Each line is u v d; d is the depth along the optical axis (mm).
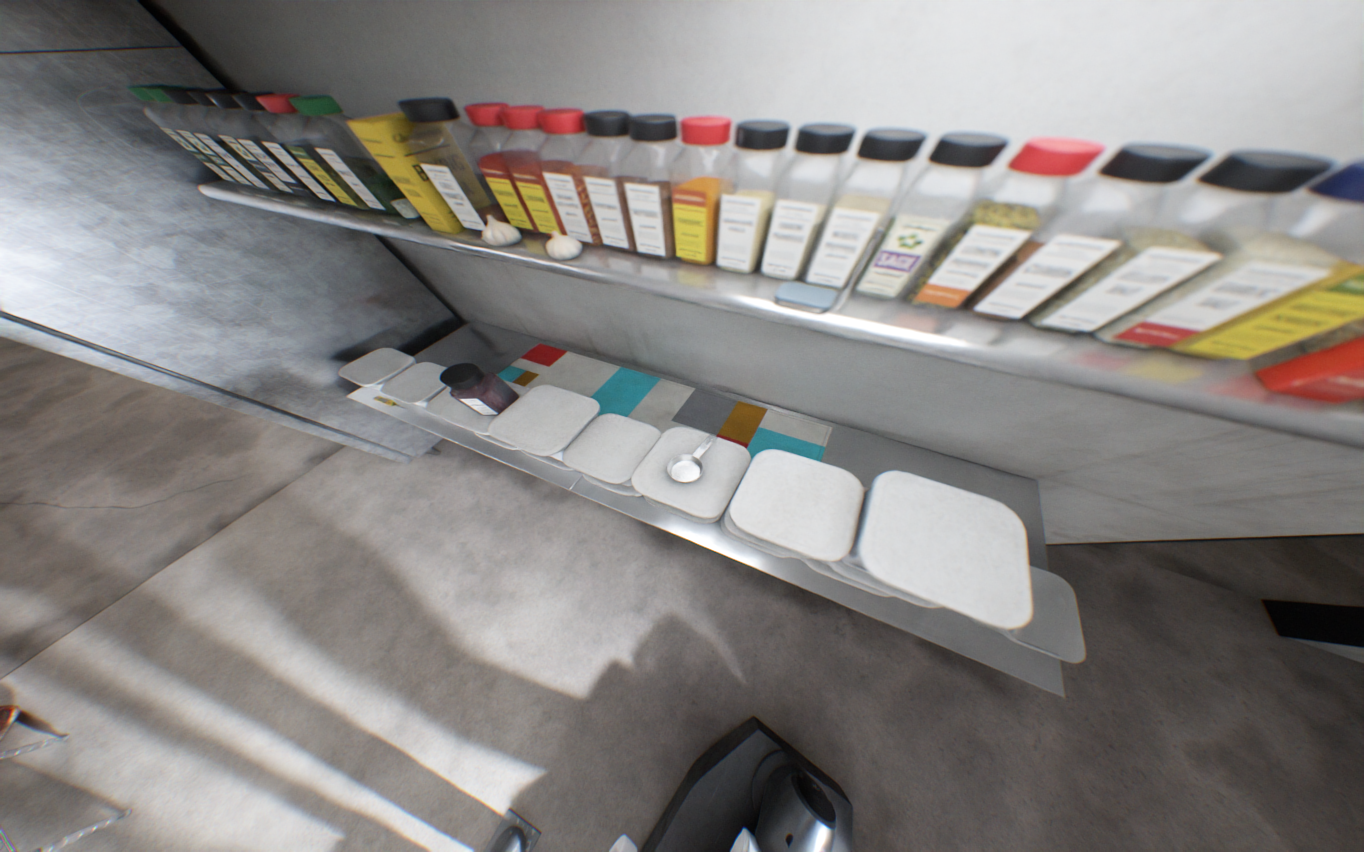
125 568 1455
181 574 1436
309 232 984
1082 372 337
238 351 969
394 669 1217
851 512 515
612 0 413
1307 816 974
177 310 846
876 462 1006
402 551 1490
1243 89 306
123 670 1223
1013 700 1145
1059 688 664
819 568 686
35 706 1160
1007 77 351
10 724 1101
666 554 1471
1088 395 653
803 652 1238
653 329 1033
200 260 842
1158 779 1024
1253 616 1298
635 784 1027
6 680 1207
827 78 402
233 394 1010
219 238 851
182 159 759
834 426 1097
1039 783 1021
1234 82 305
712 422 1112
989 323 386
